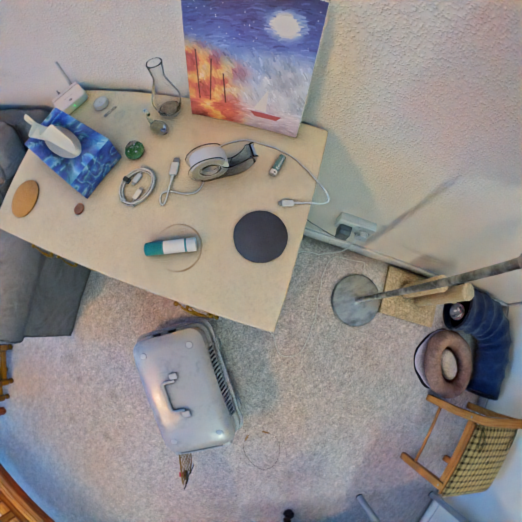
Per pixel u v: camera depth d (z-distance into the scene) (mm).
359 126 562
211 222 543
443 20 226
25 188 564
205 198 553
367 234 1033
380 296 1014
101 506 1077
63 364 1252
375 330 1278
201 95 532
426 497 1054
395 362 1245
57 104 586
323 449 1168
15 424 1164
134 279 524
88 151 498
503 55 209
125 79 602
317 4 287
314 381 1239
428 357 1162
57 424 1182
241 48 404
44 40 438
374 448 1157
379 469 1127
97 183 557
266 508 1100
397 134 533
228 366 1258
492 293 1175
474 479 663
